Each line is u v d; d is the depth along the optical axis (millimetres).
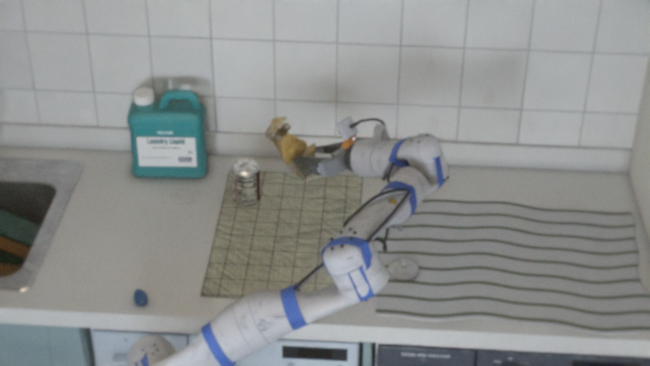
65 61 2652
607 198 2605
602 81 2585
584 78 2584
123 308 2268
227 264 2388
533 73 2586
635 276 2363
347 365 2356
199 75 2649
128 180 2654
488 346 2234
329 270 1875
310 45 2585
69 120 2742
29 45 2636
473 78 2603
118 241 2455
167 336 2347
